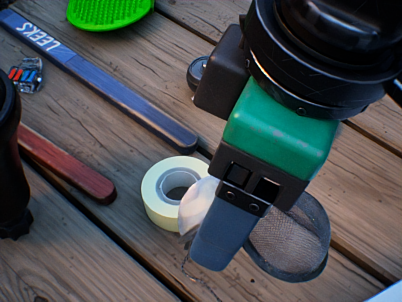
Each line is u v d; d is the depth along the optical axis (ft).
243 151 0.720
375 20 0.619
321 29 0.631
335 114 0.703
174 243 1.467
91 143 1.678
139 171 1.608
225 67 0.756
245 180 0.766
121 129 1.703
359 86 0.652
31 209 1.552
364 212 1.489
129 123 1.715
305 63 0.643
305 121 0.703
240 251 1.443
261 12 0.674
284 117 0.699
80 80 1.809
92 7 1.907
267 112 0.697
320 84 0.652
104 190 1.528
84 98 1.787
